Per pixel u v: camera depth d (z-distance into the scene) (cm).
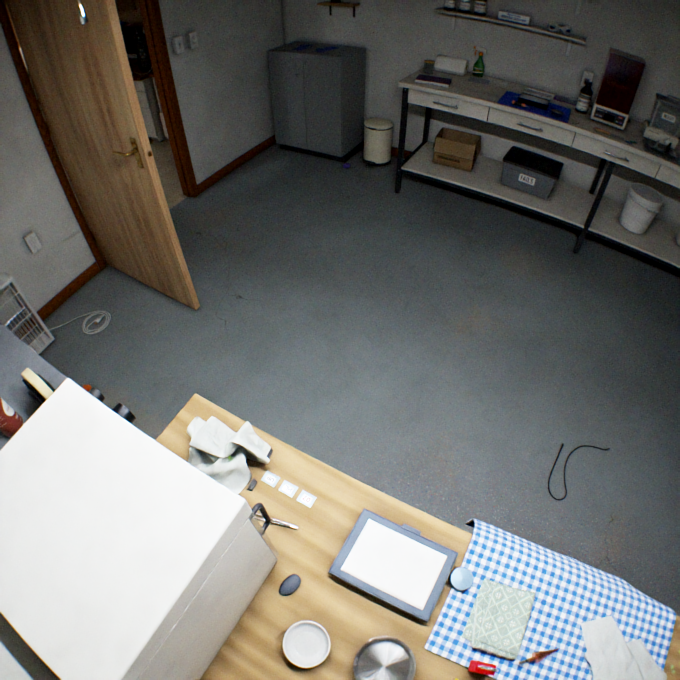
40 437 55.1
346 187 331.2
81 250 249.5
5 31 142.0
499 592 72.0
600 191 242.4
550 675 61.5
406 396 207.9
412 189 330.5
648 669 58.7
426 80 254.5
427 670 64.3
